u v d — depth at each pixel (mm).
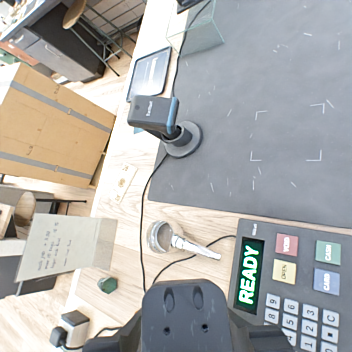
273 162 419
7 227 1468
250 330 173
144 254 529
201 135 523
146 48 767
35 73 1430
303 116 412
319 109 399
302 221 366
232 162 466
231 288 356
